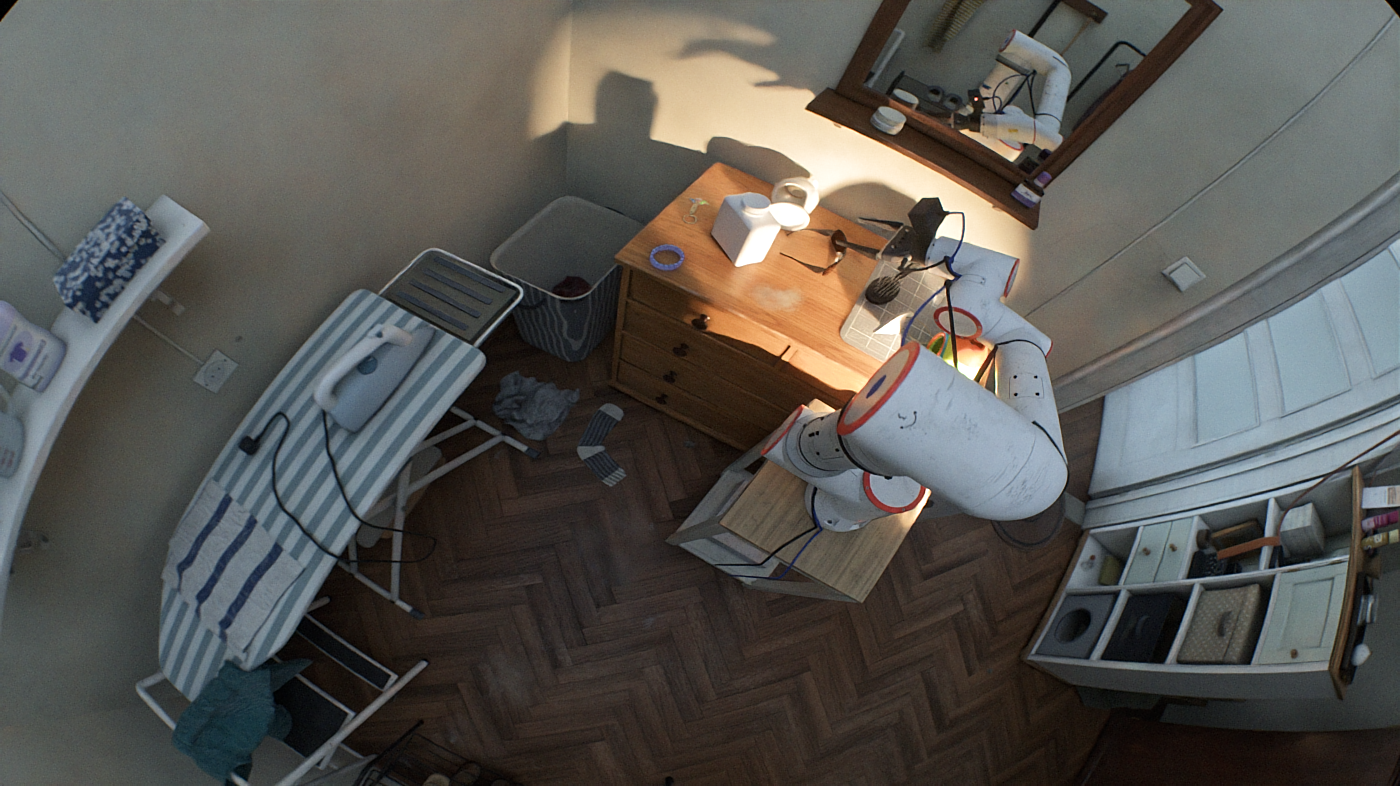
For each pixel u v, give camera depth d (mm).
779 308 1076
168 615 617
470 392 1802
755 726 1539
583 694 1495
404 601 1496
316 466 814
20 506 228
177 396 641
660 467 1829
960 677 1708
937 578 1848
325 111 593
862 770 1513
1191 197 644
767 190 1206
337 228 835
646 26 892
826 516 948
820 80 886
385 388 856
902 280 1170
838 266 1150
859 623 1738
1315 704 765
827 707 1601
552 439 1798
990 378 1534
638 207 1571
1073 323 1146
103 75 168
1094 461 2203
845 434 443
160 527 685
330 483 809
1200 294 814
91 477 466
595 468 1777
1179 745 1157
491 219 1354
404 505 1171
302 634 1187
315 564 751
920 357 408
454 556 1590
